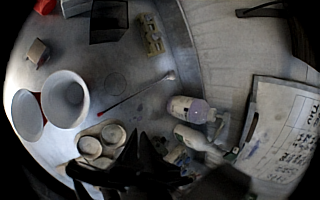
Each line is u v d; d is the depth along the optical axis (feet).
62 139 0.444
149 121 1.012
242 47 0.544
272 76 0.434
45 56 0.259
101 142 0.685
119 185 0.215
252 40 0.443
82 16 0.387
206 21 0.632
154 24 0.732
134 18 0.693
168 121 1.201
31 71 0.201
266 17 0.229
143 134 0.492
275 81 0.403
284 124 0.393
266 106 0.542
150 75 0.937
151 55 0.838
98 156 0.620
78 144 0.535
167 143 1.195
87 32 0.473
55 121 0.241
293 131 0.290
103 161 0.689
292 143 0.286
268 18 0.220
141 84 0.890
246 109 0.771
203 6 0.545
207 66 0.907
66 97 0.458
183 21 0.743
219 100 0.999
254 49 0.470
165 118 1.159
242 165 1.022
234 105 0.872
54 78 0.230
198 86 1.077
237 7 0.357
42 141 0.291
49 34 0.239
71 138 0.505
